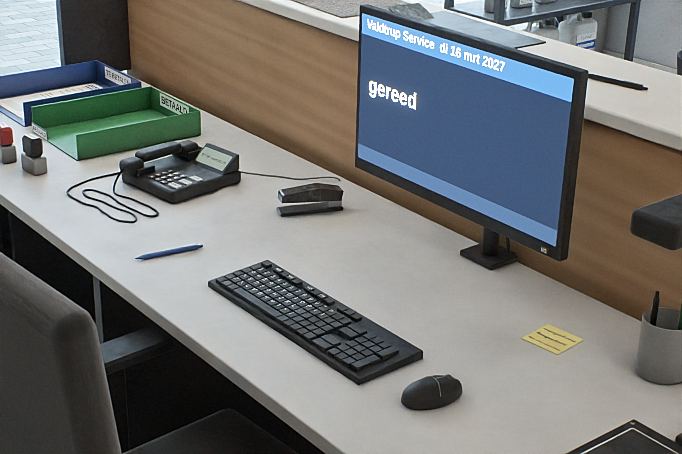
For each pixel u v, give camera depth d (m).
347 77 2.631
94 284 2.353
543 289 2.176
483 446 1.699
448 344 1.975
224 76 3.048
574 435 1.732
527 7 5.451
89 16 3.313
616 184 2.080
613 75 2.251
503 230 2.064
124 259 2.253
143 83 3.329
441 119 2.125
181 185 2.534
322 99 2.727
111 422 1.477
